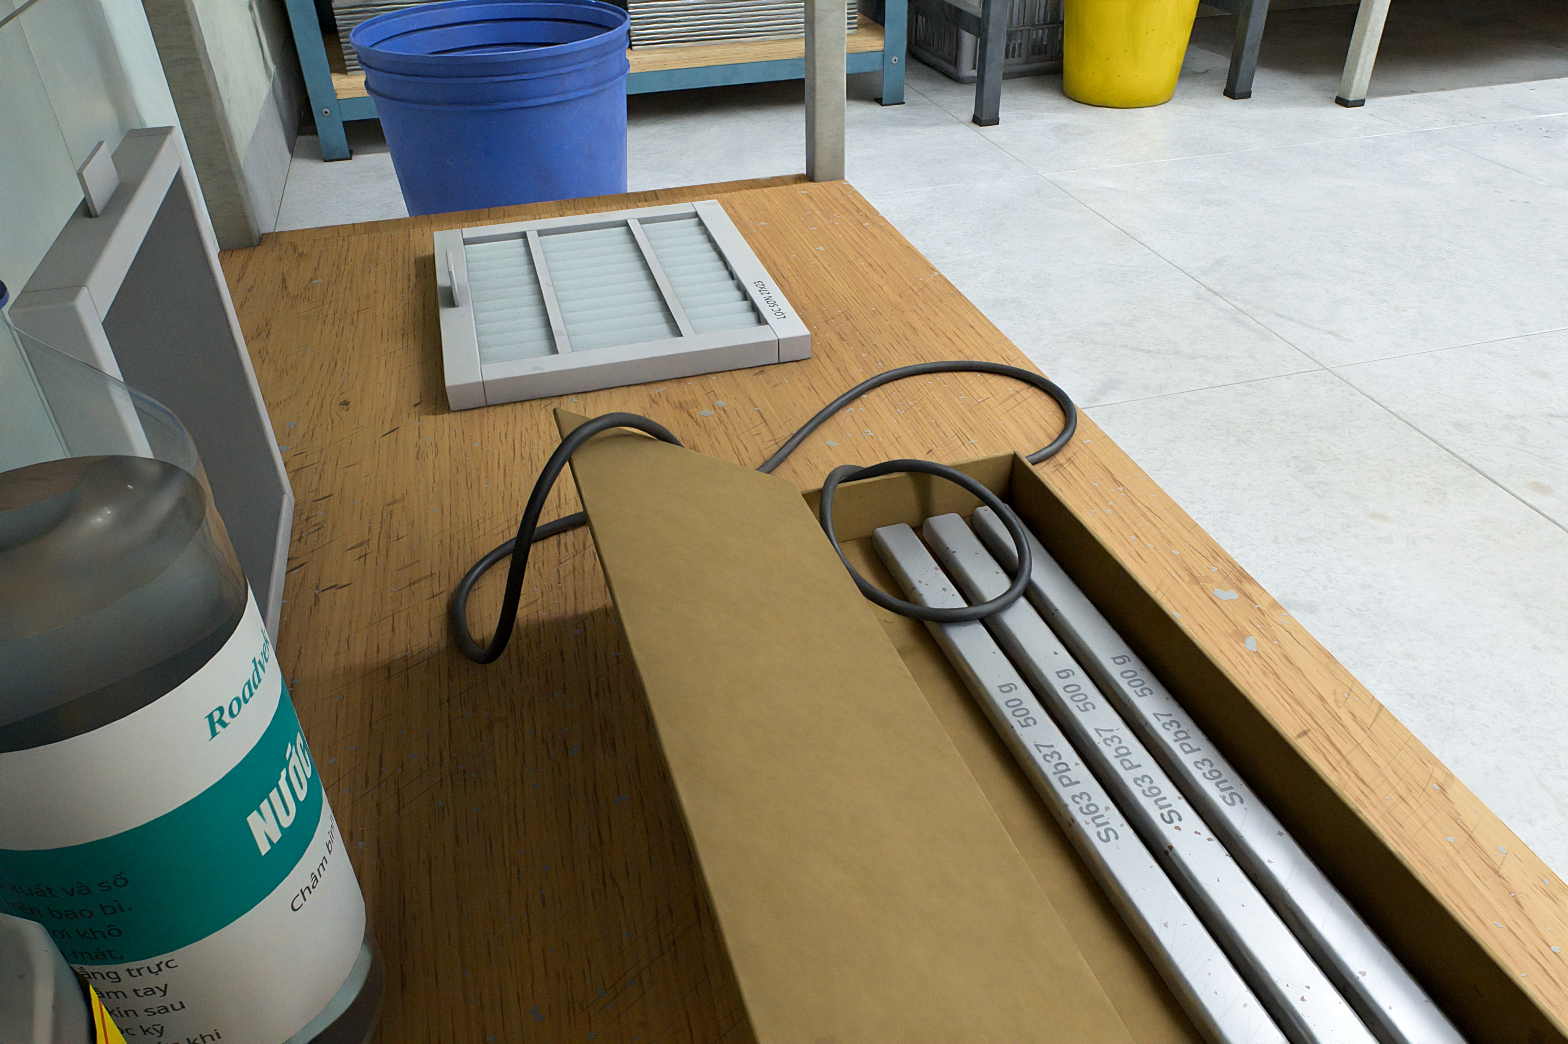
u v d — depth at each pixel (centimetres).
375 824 43.4
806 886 30.0
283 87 172.8
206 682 26.4
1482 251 130.5
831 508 53.4
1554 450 95.2
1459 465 93.7
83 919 27.3
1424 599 79.7
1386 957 36.2
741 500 49.6
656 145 170.5
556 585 55.3
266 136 150.3
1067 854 41.2
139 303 41.4
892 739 38.6
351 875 34.7
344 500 61.9
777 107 186.1
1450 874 40.5
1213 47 213.4
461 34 130.5
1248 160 158.9
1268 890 39.0
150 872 27.1
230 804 28.0
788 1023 25.7
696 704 34.7
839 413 68.5
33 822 25.3
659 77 173.6
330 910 32.6
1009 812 42.8
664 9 176.4
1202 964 36.2
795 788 33.5
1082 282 125.7
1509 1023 33.5
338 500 61.9
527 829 43.0
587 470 44.8
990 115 174.1
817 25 95.8
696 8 177.4
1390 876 37.1
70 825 25.6
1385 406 101.9
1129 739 44.2
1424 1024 34.4
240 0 150.0
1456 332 113.7
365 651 51.6
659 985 37.6
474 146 113.4
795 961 27.5
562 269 85.1
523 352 73.8
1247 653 50.2
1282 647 50.5
